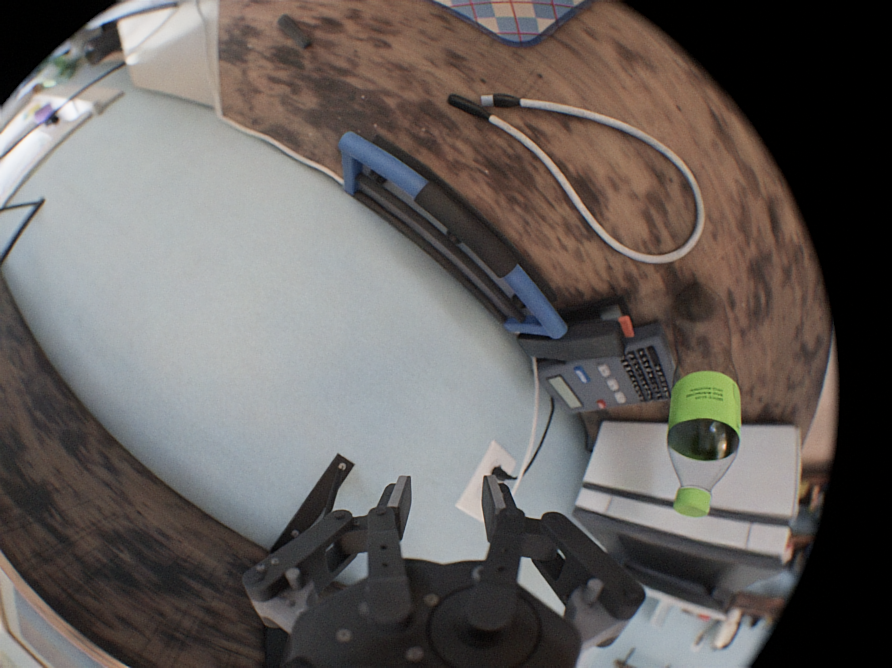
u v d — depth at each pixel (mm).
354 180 219
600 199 129
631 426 291
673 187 67
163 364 238
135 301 224
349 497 299
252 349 271
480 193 205
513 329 290
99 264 201
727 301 79
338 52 107
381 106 160
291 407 282
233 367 264
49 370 165
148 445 229
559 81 63
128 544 120
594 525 275
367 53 104
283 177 281
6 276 119
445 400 341
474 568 72
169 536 166
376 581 64
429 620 54
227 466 258
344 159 183
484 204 215
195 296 250
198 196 244
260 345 273
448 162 192
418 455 327
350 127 198
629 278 164
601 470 305
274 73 141
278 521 272
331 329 298
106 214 197
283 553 86
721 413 65
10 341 108
